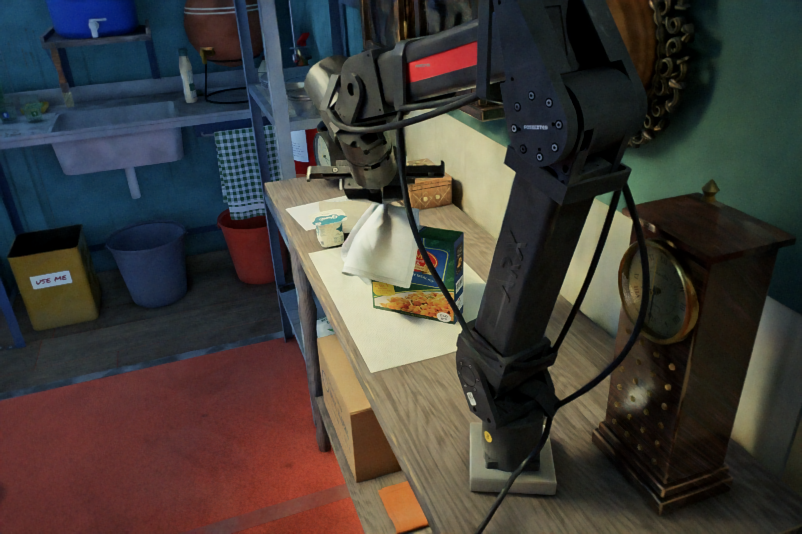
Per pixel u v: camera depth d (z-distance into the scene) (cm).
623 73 46.9
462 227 120.6
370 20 133.6
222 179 227.0
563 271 54.4
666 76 65.4
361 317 93.8
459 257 87.9
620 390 63.8
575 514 61.3
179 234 260.4
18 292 269.2
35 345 233.3
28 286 233.4
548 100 42.6
